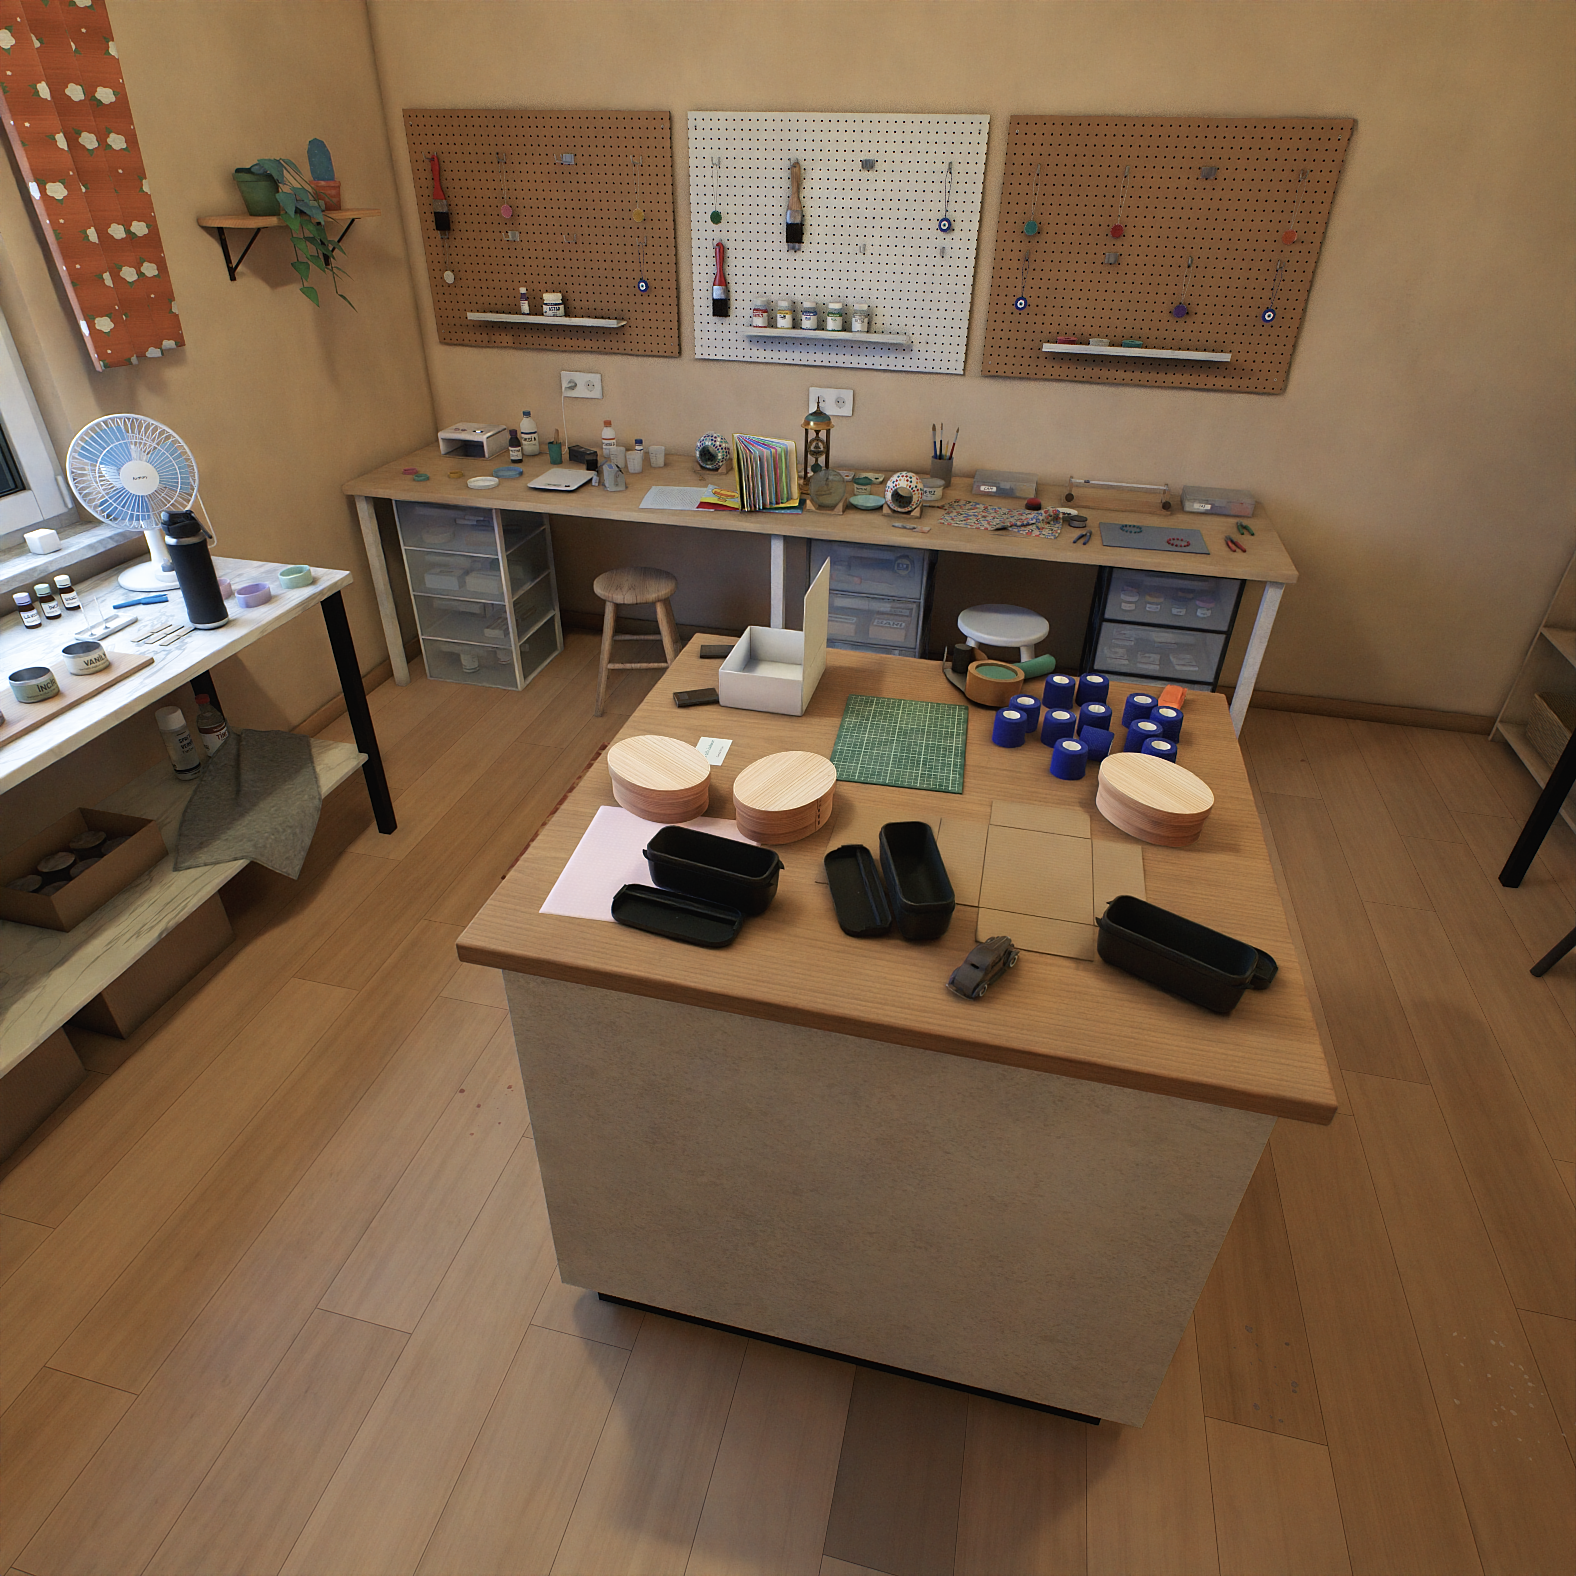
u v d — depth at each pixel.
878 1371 1.688
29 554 2.350
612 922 1.306
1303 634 3.548
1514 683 3.420
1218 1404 1.650
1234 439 3.268
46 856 2.327
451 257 3.531
